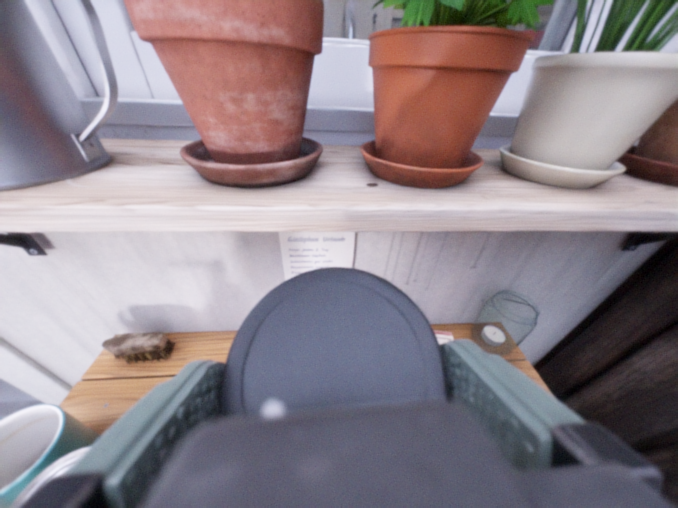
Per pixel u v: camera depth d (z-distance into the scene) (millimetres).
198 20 126
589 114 189
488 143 358
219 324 450
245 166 174
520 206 189
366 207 177
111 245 329
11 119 163
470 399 76
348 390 85
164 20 127
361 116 315
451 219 187
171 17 126
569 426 51
